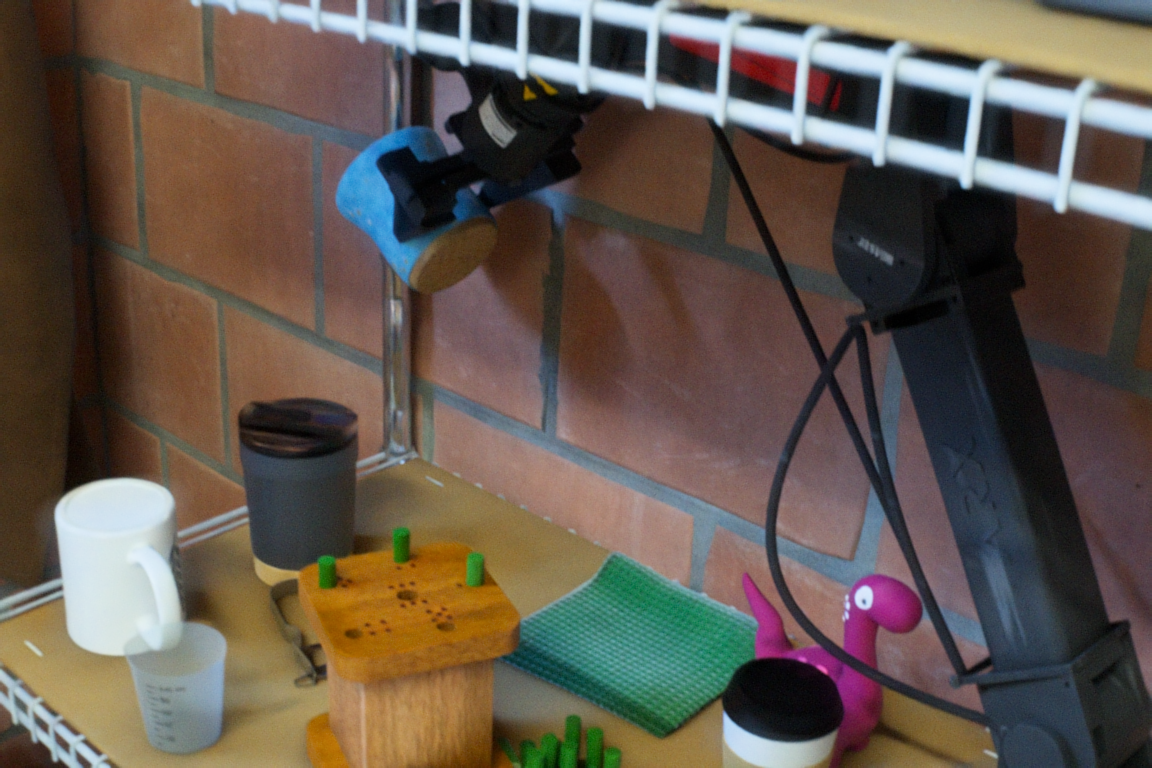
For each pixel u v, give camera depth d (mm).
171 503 957
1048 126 813
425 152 1041
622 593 1038
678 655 976
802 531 1016
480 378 1207
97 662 941
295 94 1277
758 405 1014
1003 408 702
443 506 1168
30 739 1739
